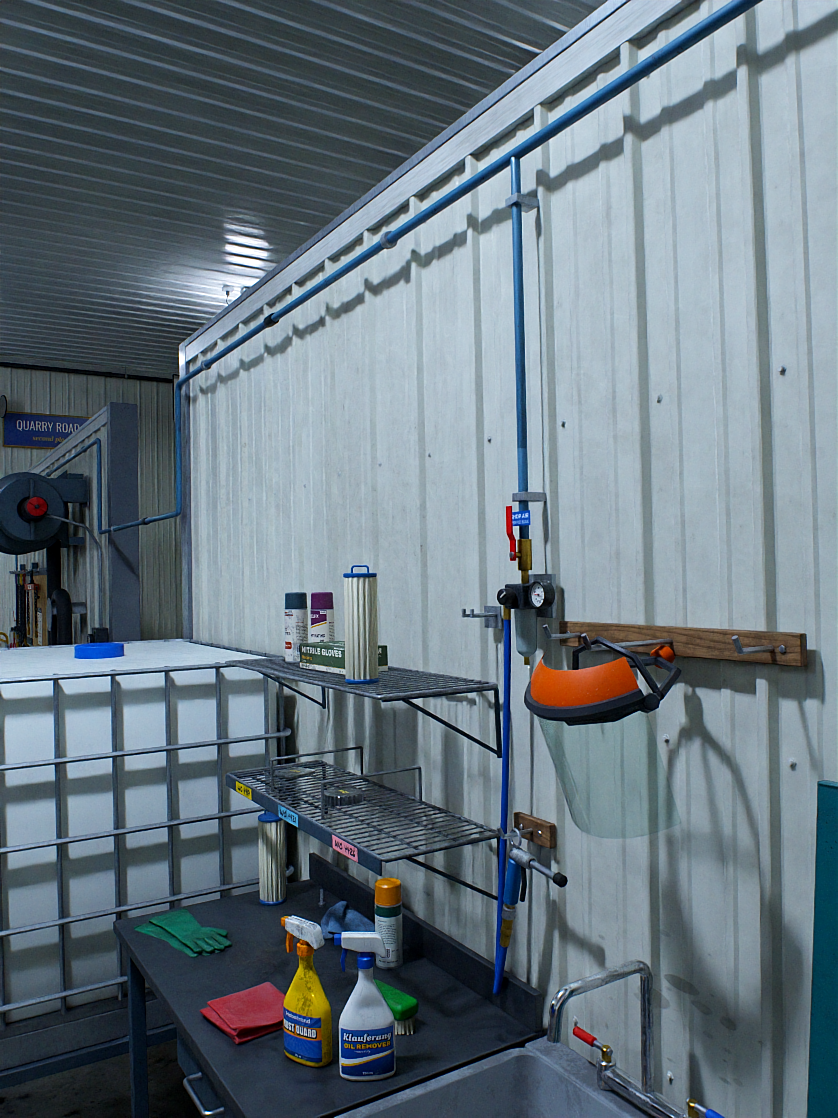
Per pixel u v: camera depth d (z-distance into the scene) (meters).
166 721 2.590
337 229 2.572
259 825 2.458
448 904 2.123
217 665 2.667
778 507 1.332
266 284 3.052
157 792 2.592
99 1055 2.446
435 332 2.151
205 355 3.702
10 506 5.520
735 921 1.400
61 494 5.704
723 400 1.414
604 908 1.663
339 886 2.477
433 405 2.168
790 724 1.316
